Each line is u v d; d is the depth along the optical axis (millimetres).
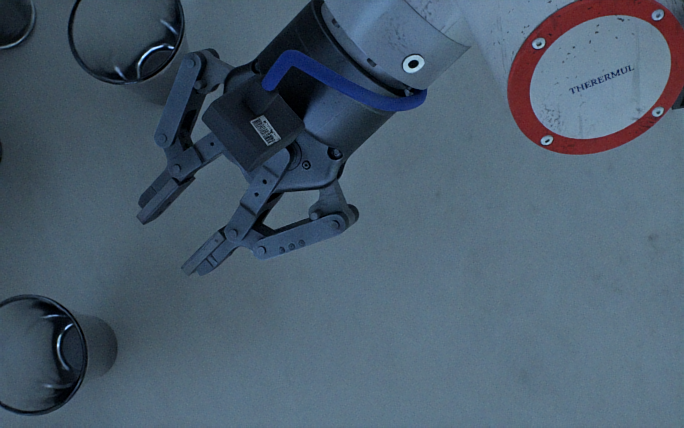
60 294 767
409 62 557
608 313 767
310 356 764
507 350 765
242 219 622
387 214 772
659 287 768
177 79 613
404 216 771
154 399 762
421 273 769
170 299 767
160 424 761
